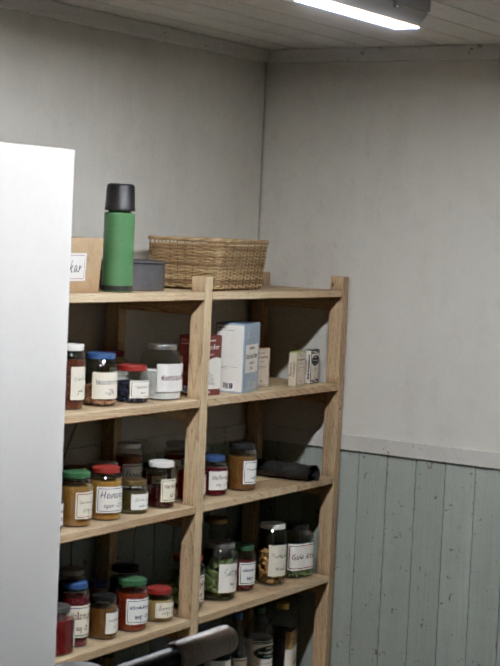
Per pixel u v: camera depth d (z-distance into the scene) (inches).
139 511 159.88
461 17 159.00
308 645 195.01
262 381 181.99
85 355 169.94
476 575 182.89
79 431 170.01
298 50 192.48
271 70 195.49
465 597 183.72
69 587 153.24
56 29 162.14
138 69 174.17
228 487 177.54
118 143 172.12
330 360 190.03
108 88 169.98
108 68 169.73
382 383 188.65
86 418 149.31
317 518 193.81
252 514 196.51
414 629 187.28
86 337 169.87
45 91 161.39
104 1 159.10
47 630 135.97
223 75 188.16
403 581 187.88
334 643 193.06
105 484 155.20
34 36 159.38
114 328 170.82
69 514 151.42
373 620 190.14
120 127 172.22
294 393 181.10
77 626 153.29
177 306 166.68
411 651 187.57
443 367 184.39
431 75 184.11
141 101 175.04
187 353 168.66
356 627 191.39
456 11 154.96
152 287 161.17
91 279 152.21
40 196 131.14
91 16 165.46
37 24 159.63
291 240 194.69
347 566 191.80
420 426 186.18
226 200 190.60
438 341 184.63
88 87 167.13
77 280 149.95
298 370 184.02
